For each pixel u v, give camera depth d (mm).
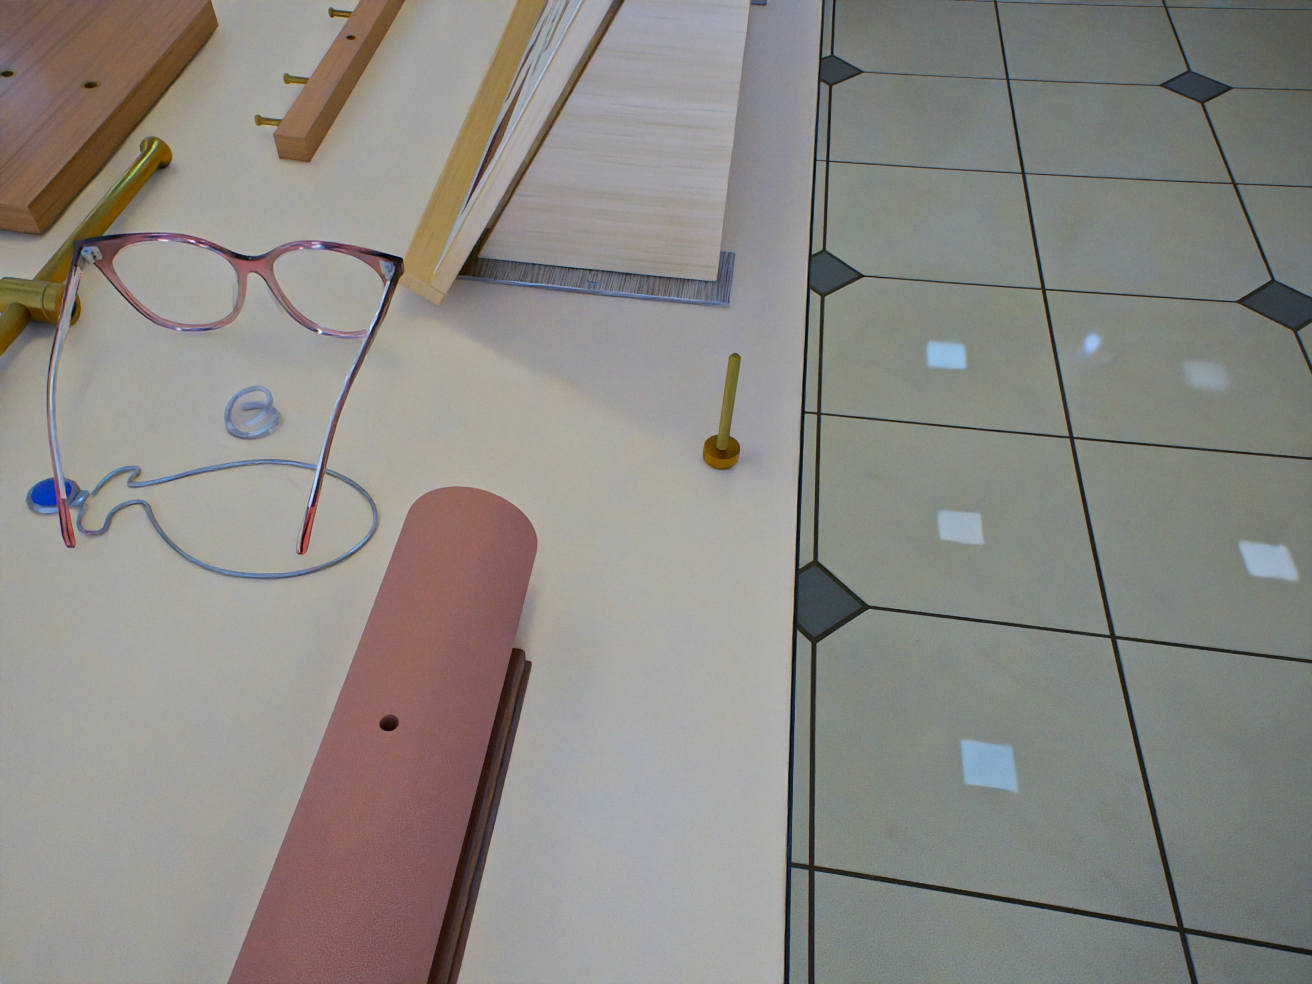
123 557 409
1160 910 1196
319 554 412
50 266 505
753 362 493
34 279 498
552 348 497
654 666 380
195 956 312
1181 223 2080
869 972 1142
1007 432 1700
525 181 501
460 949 311
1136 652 1421
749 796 347
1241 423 1715
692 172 485
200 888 325
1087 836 1249
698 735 361
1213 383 1777
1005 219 2092
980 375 1789
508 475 442
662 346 500
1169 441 1687
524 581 364
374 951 266
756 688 374
